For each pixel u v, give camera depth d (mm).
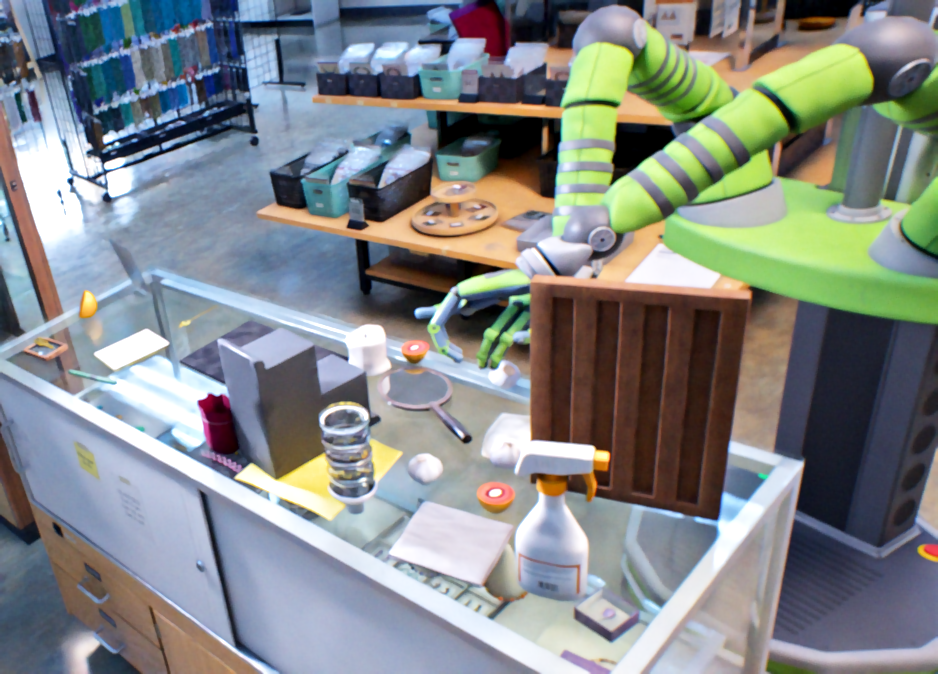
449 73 3280
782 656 1782
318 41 8959
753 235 1621
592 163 1390
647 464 1209
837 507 1964
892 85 1095
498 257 2960
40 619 2609
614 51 1395
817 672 1760
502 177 3560
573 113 1406
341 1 9708
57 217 5798
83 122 5789
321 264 4367
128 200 5820
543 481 1052
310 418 1425
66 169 6745
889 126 1510
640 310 1095
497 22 3642
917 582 1860
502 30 3647
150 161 6498
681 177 1154
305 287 4179
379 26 8987
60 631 2551
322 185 3477
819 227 1600
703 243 1683
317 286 4163
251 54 9073
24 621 2615
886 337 1735
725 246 1636
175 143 6342
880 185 1562
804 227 1611
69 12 5618
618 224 1186
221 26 6121
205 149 6487
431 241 3172
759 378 2940
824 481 1966
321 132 6275
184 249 4891
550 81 2994
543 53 3192
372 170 3516
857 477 1897
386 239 3279
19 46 5486
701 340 1083
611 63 1391
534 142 3791
